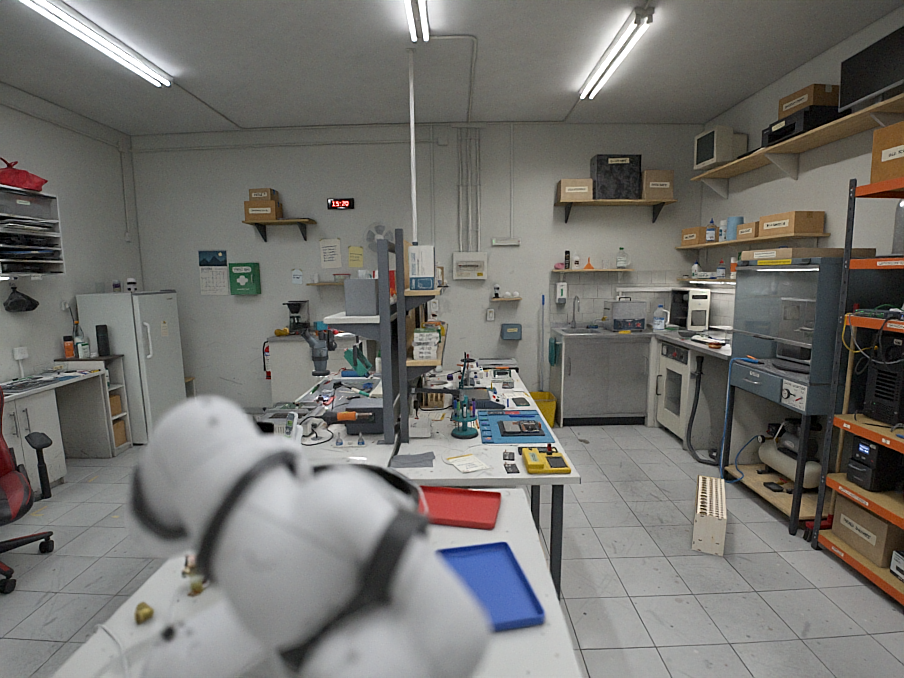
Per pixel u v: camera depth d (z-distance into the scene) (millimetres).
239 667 475
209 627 472
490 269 4771
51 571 2253
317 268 4780
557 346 4407
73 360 3671
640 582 2169
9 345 3278
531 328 4855
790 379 2524
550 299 4801
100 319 3863
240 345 4901
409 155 4614
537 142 4588
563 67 3300
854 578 2115
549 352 4593
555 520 1604
